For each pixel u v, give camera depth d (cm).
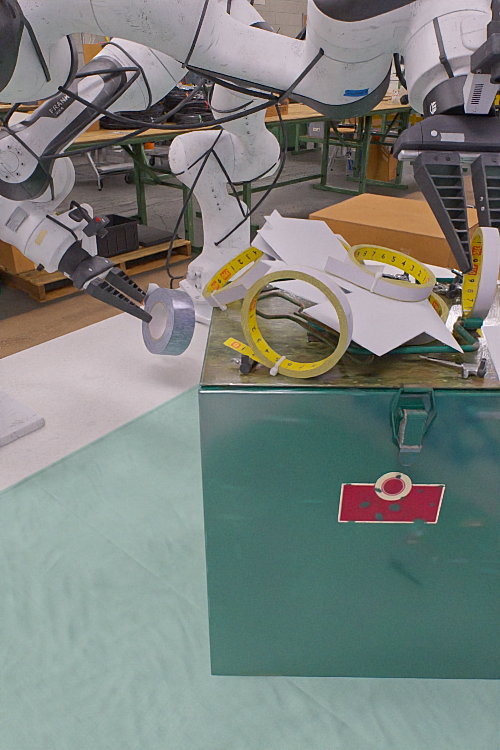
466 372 41.5
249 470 44.1
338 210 261.9
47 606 64.2
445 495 45.1
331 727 52.8
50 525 75.2
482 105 50.6
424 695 55.5
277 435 42.4
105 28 59.3
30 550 71.4
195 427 95.2
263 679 56.8
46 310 328.5
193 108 395.3
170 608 64.1
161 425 95.7
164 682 56.5
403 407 40.9
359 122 641.7
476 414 41.3
